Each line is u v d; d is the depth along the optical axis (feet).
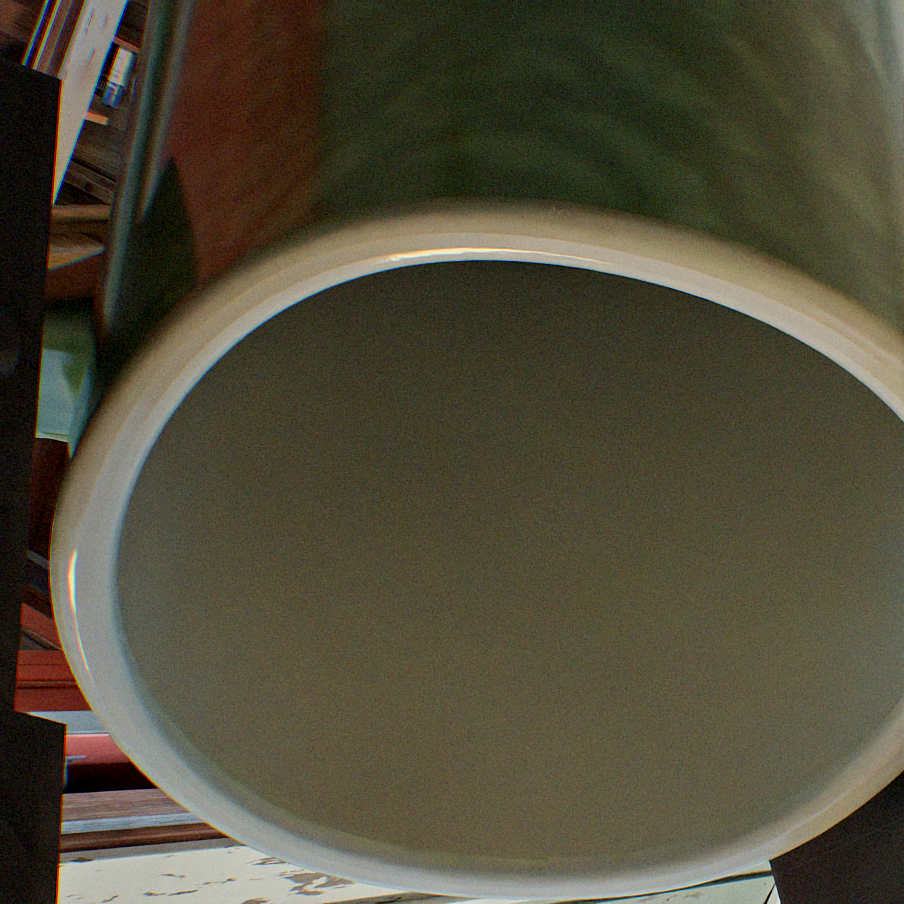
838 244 0.459
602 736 0.584
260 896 11.570
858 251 0.462
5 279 0.452
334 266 0.442
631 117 0.457
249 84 0.485
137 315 0.461
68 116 19.806
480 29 0.472
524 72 0.462
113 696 0.500
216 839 11.202
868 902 0.550
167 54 0.530
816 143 0.479
